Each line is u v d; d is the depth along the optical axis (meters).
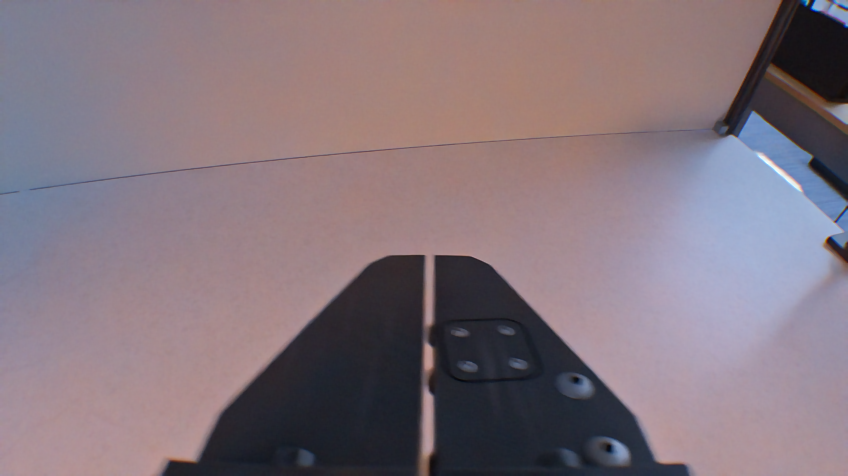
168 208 0.505
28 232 0.455
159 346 0.378
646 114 0.720
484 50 0.565
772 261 0.538
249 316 0.412
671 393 0.392
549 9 0.547
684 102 0.724
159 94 0.484
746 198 0.637
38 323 0.376
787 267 0.533
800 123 1.084
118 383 0.348
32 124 0.455
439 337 0.090
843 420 0.377
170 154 0.539
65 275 0.420
